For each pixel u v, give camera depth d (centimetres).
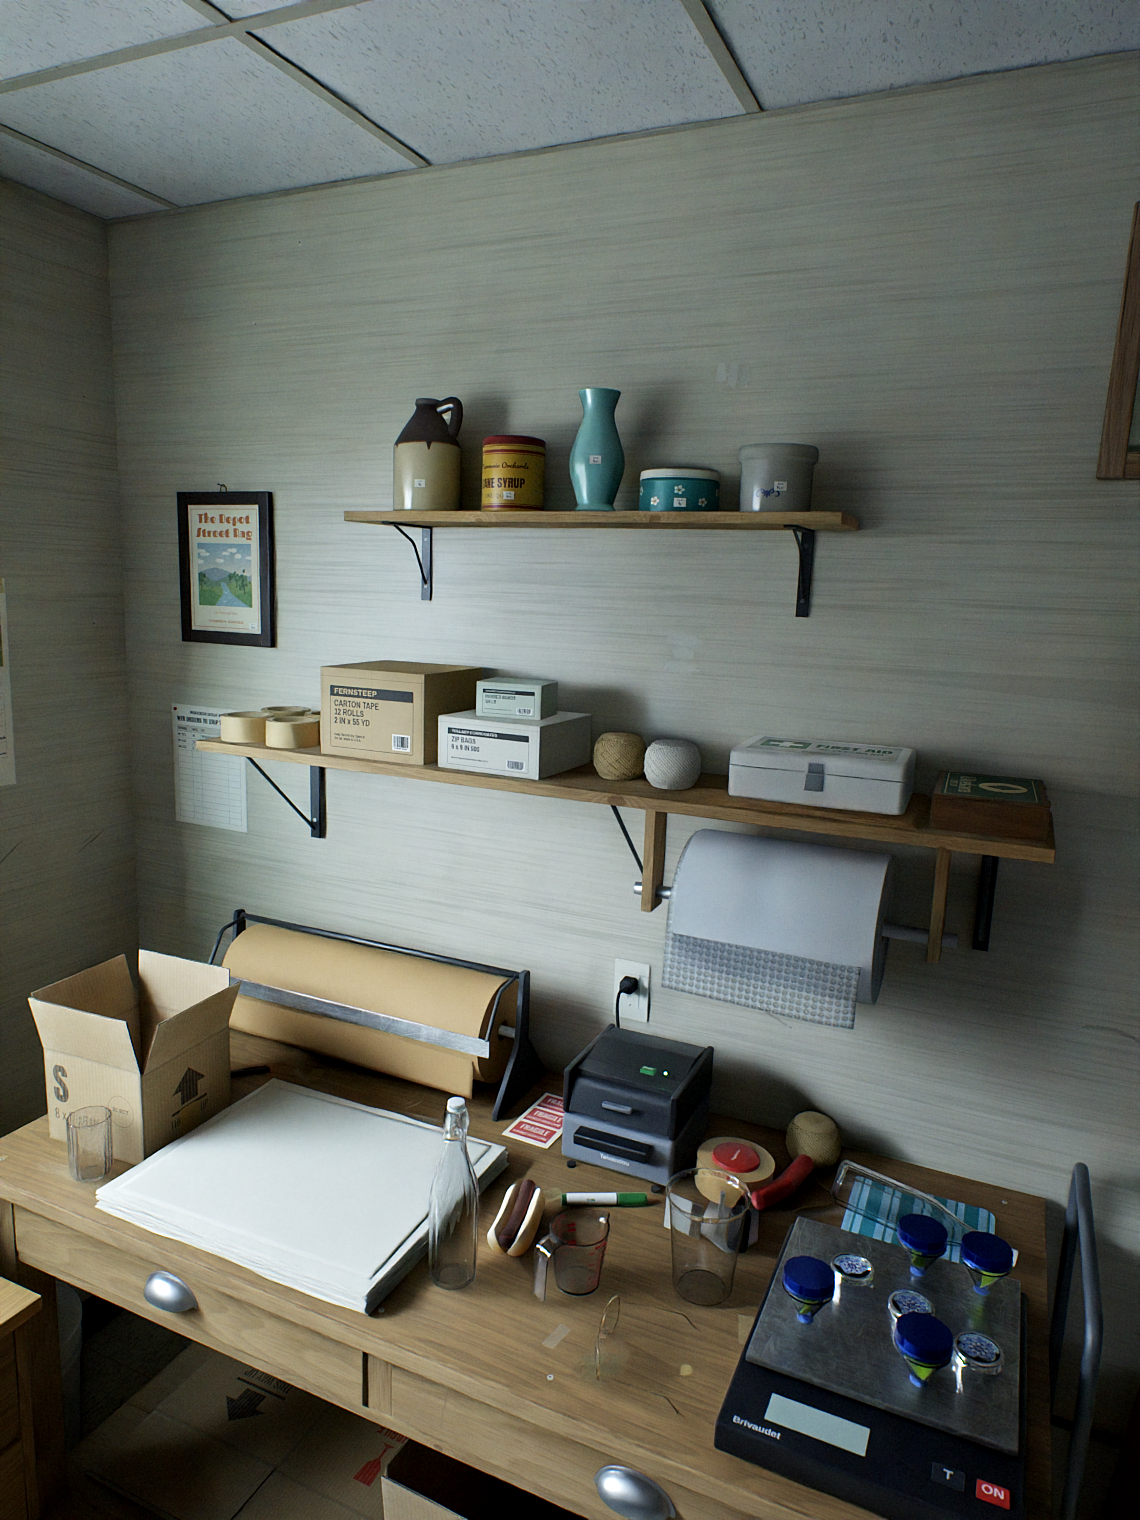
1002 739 156.3
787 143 156.6
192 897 236.3
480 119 162.8
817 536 163.6
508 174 176.7
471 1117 180.9
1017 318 146.9
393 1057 187.9
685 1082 163.0
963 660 157.0
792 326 160.4
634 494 175.7
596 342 174.5
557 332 177.2
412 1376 130.6
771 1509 107.3
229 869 230.0
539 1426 122.9
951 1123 168.6
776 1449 108.8
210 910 234.5
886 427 156.7
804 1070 178.3
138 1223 147.9
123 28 139.0
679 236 165.8
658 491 159.0
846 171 153.7
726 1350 127.7
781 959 147.9
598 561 180.4
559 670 186.9
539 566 185.5
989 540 152.9
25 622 209.3
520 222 177.1
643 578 177.3
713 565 171.6
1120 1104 157.0
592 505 167.5
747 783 150.7
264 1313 140.8
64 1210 151.8
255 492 208.6
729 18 131.5
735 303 163.6
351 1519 171.8
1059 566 149.4
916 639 159.5
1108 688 149.1
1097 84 138.7
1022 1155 164.5
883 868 146.0
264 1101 177.8
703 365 167.3
